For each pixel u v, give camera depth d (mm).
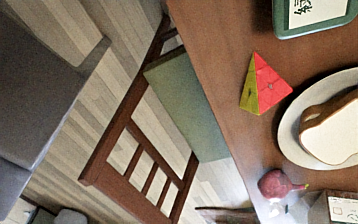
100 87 1229
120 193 648
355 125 378
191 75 668
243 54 358
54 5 943
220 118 463
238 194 1849
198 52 366
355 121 372
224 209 2050
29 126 704
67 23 992
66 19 979
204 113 769
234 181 1718
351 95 348
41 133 724
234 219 2152
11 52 713
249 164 561
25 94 714
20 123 688
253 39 339
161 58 675
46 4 944
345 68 352
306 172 553
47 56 790
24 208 2793
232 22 326
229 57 365
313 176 561
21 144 679
